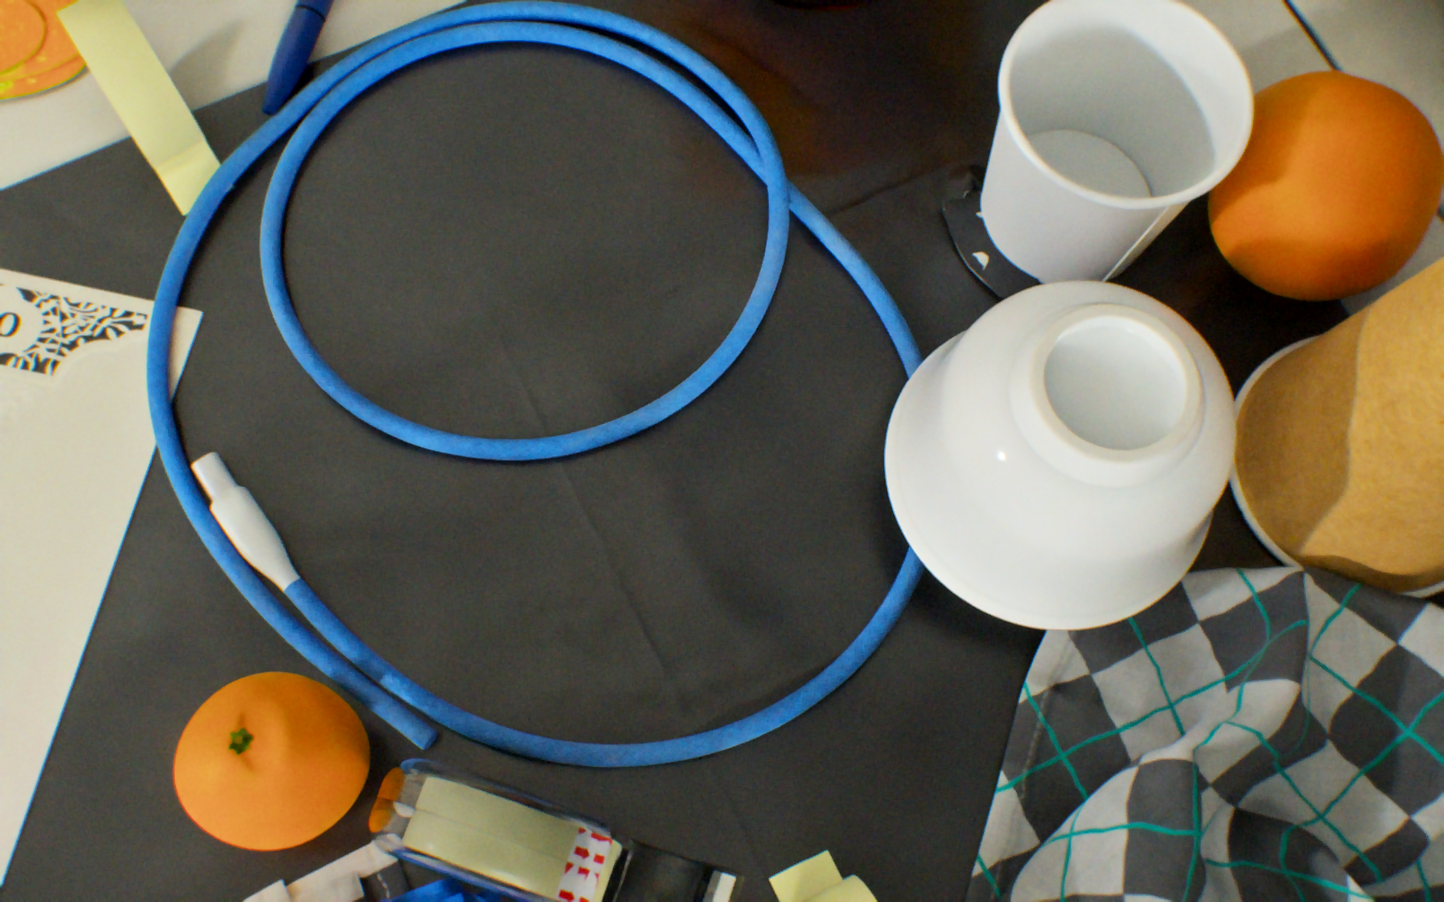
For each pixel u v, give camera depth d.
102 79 0.455
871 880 0.435
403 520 0.466
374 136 0.509
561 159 0.507
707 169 0.506
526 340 0.486
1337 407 0.416
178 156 0.495
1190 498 0.389
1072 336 0.396
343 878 0.430
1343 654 0.441
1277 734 0.414
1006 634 0.457
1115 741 0.447
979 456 0.394
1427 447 0.388
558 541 0.465
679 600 0.460
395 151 0.508
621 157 0.508
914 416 0.434
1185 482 0.387
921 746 0.447
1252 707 0.415
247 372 0.481
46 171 0.503
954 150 0.510
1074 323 0.389
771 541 0.466
